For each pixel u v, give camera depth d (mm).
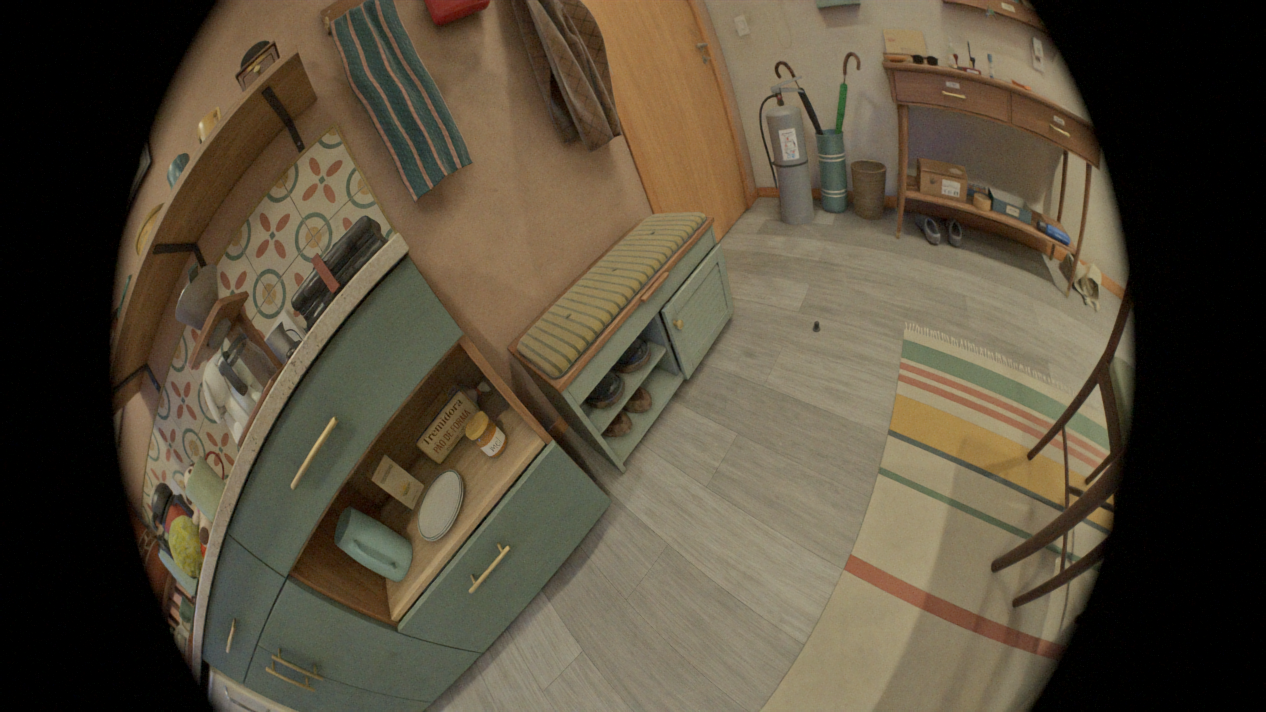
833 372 844
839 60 900
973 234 774
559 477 655
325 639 274
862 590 435
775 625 493
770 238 1500
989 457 374
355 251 410
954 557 324
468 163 672
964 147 624
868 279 998
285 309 393
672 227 952
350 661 313
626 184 1134
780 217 1605
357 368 331
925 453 523
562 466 654
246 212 290
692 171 1385
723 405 973
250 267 336
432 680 484
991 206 553
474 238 804
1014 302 485
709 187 1509
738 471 802
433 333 408
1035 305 391
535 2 562
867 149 1123
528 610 748
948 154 731
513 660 639
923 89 519
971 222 794
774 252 1401
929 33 410
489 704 539
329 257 371
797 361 942
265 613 169
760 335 1096
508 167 810
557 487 658
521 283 950
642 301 808
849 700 282
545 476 626
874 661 310
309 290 330
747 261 1447
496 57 654
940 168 708
